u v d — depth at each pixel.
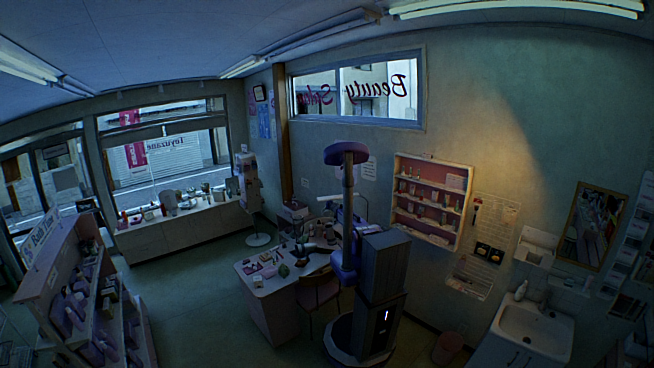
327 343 1.611
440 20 1.098
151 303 2.127
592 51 0.532
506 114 1.060
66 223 1.257
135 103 2.711
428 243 1.694
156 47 1.261
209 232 3.388
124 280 2.416
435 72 1.346
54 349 0.563
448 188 1.408
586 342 0.627
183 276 2.655
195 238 3.259
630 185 0.491
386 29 1.397
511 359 0.828
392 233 1.210
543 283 0.973
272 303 1.602
